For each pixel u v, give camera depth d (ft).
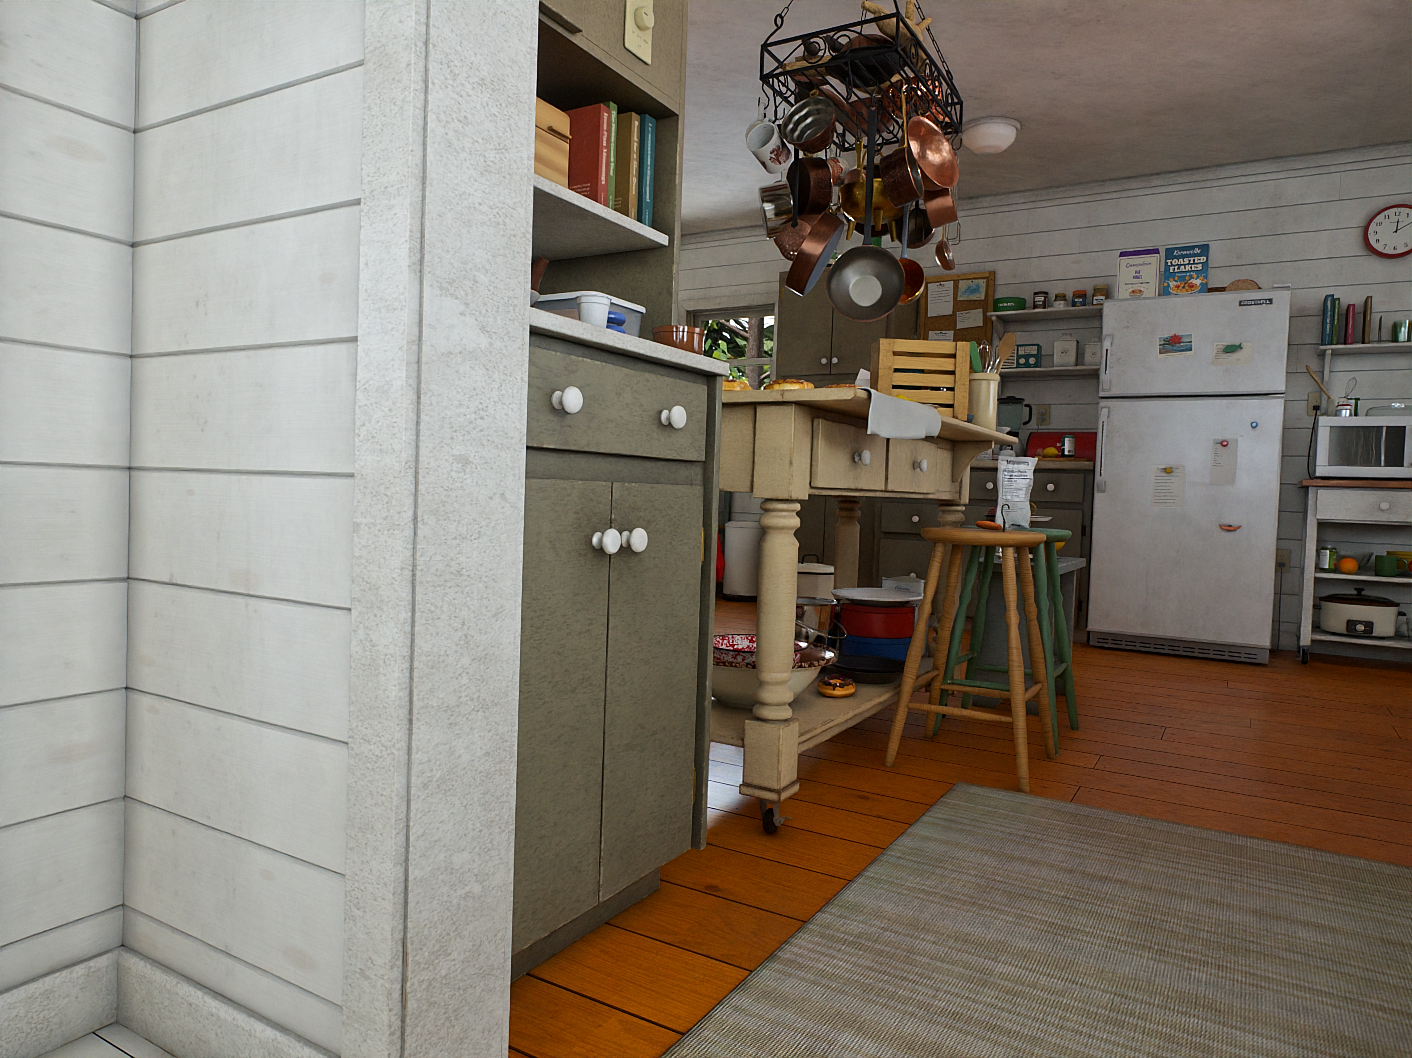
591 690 4.243
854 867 5.726
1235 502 13.624
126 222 3.777
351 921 3.071
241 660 3.461
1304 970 4.598
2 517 3.451
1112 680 12.157
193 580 3.615
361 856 3.043
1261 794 7.492
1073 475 15.147
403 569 2.949
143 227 3.763
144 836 3.808
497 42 3.171
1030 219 17.396
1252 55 11.909
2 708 3.491
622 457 4.472
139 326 3.786
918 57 7.335
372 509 2.998
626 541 4.378
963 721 9.605
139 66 3.769
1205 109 13.568
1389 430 13.476
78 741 3.715
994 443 9.417
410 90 2.889
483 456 3.208
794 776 6.205
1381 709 10.941
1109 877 5.662
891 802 6.971
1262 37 11.448
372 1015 3.024
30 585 3.552
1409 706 11.167
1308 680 12.662
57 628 3.630
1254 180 15.556
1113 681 12.097
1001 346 8.948
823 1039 3.869
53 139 3.536
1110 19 11.152
